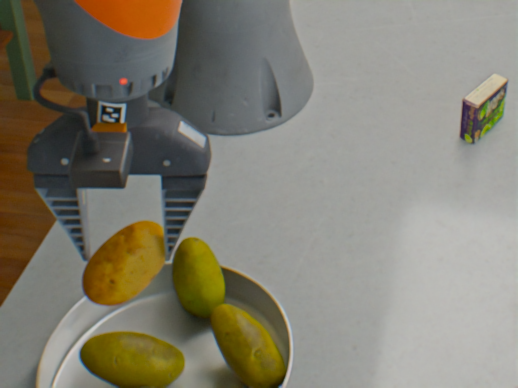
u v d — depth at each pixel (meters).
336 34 1.562
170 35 0.741
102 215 1.179
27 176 2.542
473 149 1.319
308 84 1.402
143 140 0.773
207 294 1.004
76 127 0.766
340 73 1.466
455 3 1.664
